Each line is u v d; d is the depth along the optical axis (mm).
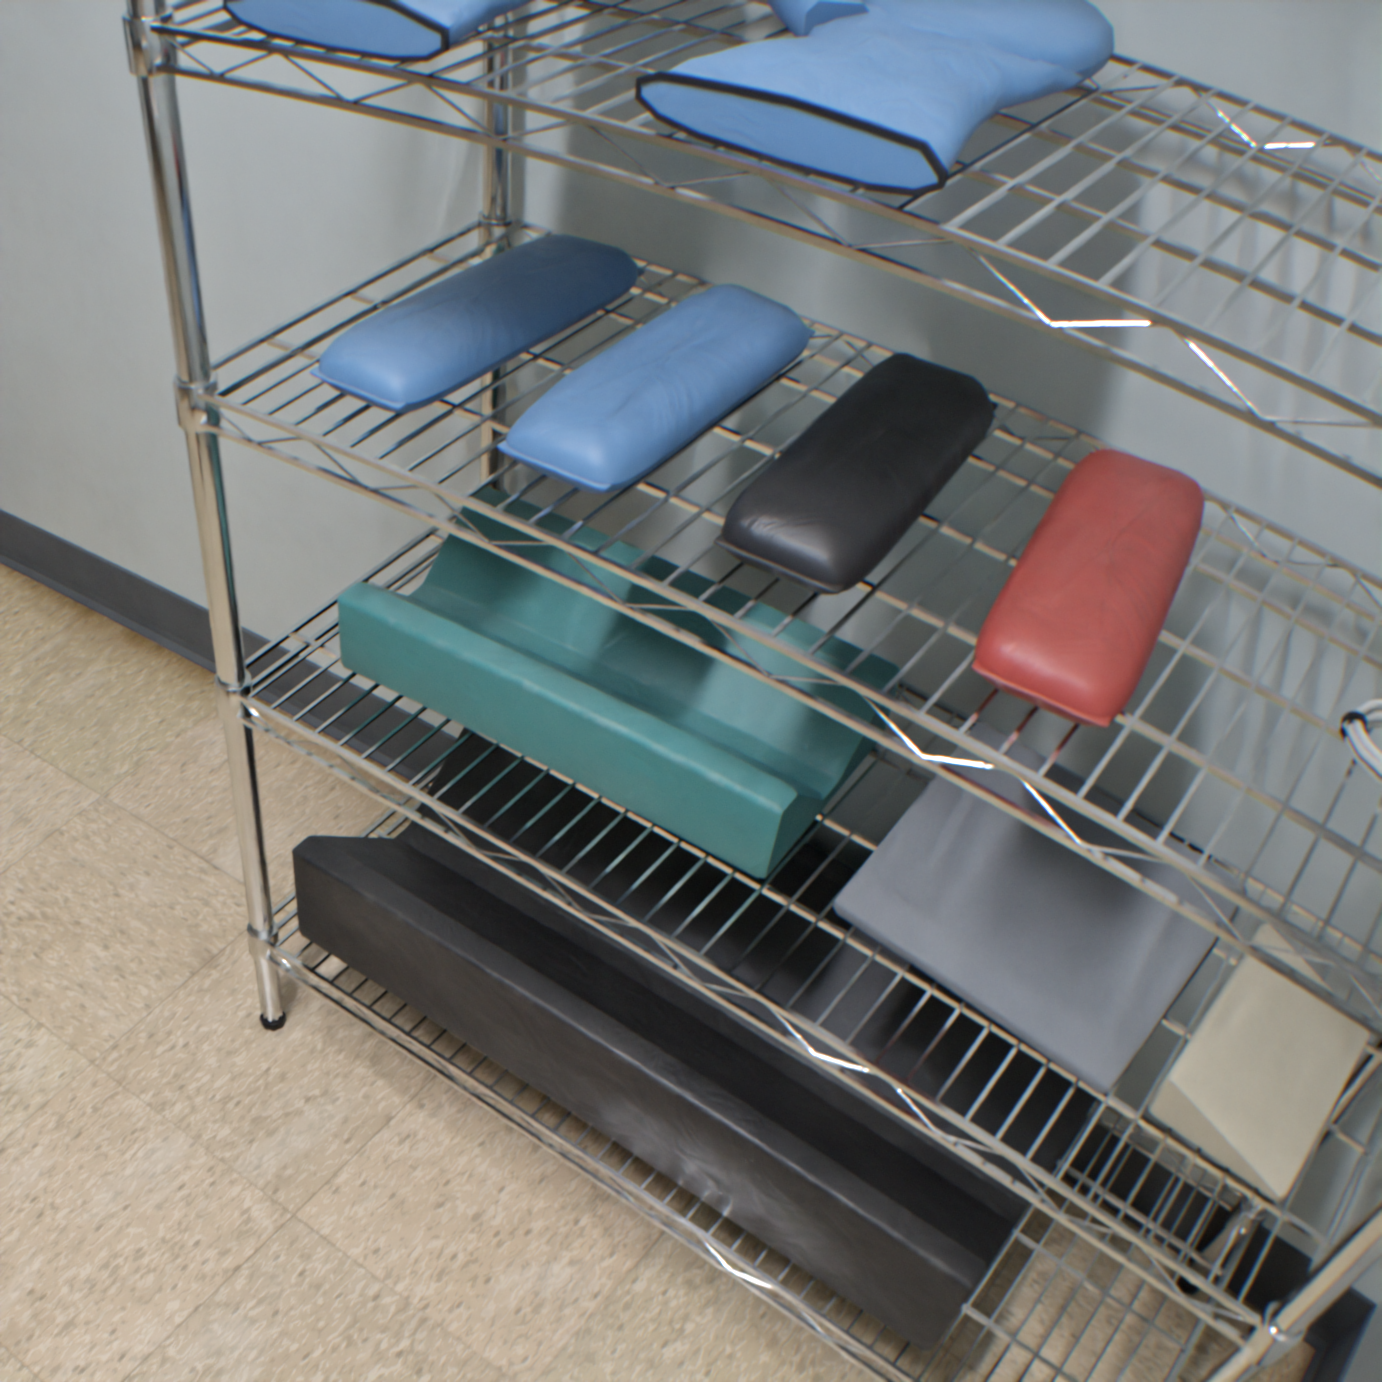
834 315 1060
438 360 981
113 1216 1597
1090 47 663
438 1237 1548
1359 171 694
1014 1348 1412
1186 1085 938
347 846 1488
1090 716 763
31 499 2094
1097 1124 1435
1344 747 974
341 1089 1659
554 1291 1502
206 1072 1688
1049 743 1192
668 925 1474
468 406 1410
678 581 1209
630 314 1198
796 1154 1229
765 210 1033
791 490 858
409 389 976
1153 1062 1329
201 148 1387
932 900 1066
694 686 1203
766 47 640
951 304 980
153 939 1801
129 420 1806
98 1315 1535
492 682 1175
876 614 1239
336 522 1677
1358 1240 778
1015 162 863
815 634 1161
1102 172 623
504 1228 1546
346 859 1454
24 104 1503
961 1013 1328
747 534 854
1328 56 657
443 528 968
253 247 1446
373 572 1371
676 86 632
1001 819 1066
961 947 1047
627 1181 1380
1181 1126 958
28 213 1640
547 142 1122
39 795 1957
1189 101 743
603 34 751
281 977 1752
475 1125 1617
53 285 1710
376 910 1429
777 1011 1061
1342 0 626
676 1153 1336
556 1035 1351
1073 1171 1339
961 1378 1402
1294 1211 1298
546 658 1250
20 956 1807
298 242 1400
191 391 1040
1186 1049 951
